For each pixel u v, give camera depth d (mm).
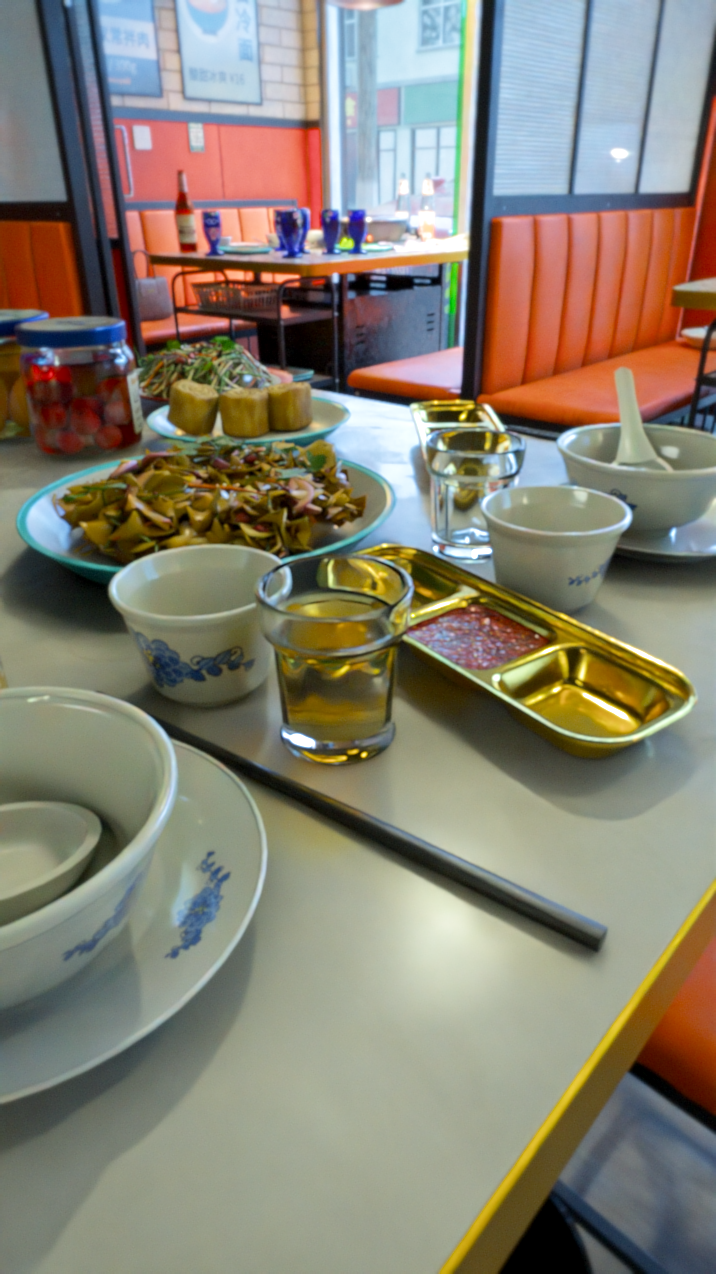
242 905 236
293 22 4019
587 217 2404
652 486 465
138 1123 199
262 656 355
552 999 228
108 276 2224
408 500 599
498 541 420
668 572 481
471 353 2266
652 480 461
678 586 464
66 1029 207
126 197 2204
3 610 447
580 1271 618
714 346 2785
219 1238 177
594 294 2576
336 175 4342
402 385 2479
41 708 262
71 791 265
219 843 264
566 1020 222
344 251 3130
